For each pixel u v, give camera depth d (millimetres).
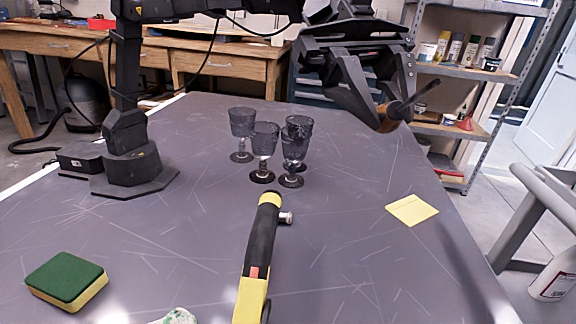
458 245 605
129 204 614
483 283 521
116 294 430
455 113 2218
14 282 427
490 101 2122
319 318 432
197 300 437
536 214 694
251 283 364
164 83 2377
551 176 623
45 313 392
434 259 562
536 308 726
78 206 591
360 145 1008
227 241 551
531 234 1771
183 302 431
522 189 2268
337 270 516
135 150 662
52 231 525
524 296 756
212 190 690
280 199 490
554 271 699
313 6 319
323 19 326
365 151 969
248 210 639
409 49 333
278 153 893
